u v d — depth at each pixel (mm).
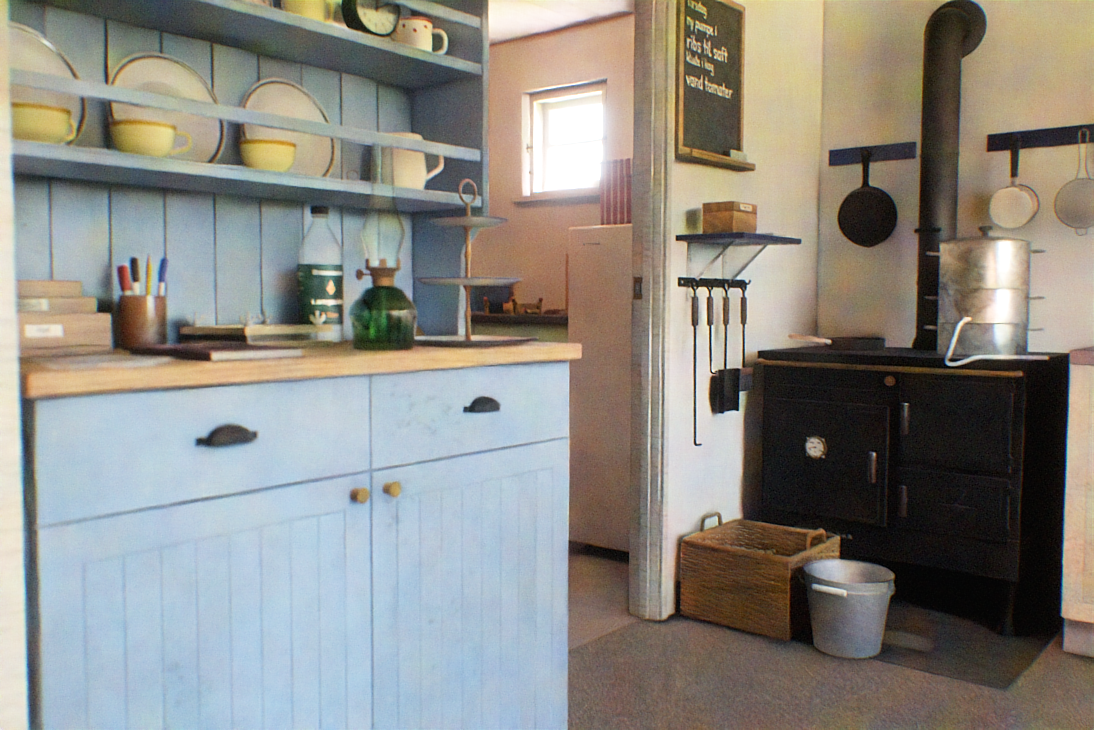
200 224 1696
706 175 3038
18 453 1014
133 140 1431
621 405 3522
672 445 2949
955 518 2819
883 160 3507
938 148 3225
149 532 1204
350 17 1762
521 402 1739
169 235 1653
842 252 3639
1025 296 2902
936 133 3226
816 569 2781
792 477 3139
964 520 2797
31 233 1480
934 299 3052
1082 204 3029
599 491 3603
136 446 1186
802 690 2401
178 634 1240
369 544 1479
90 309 1477
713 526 3163
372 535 1484
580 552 3710
